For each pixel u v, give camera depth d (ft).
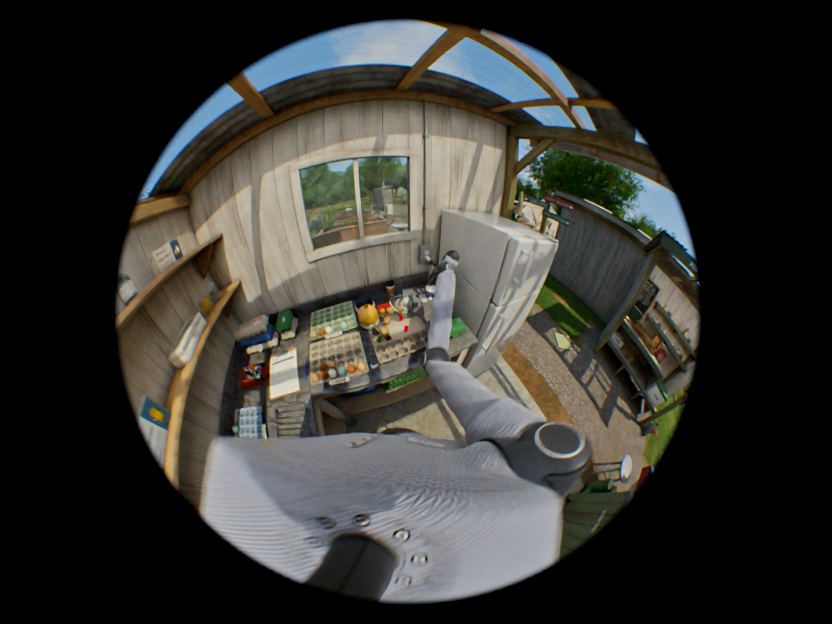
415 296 3.741
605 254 4.973
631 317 2.202
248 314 2.598
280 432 1.421
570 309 7.623
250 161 0.873
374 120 1.317
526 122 1.214
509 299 2.457
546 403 3.812
